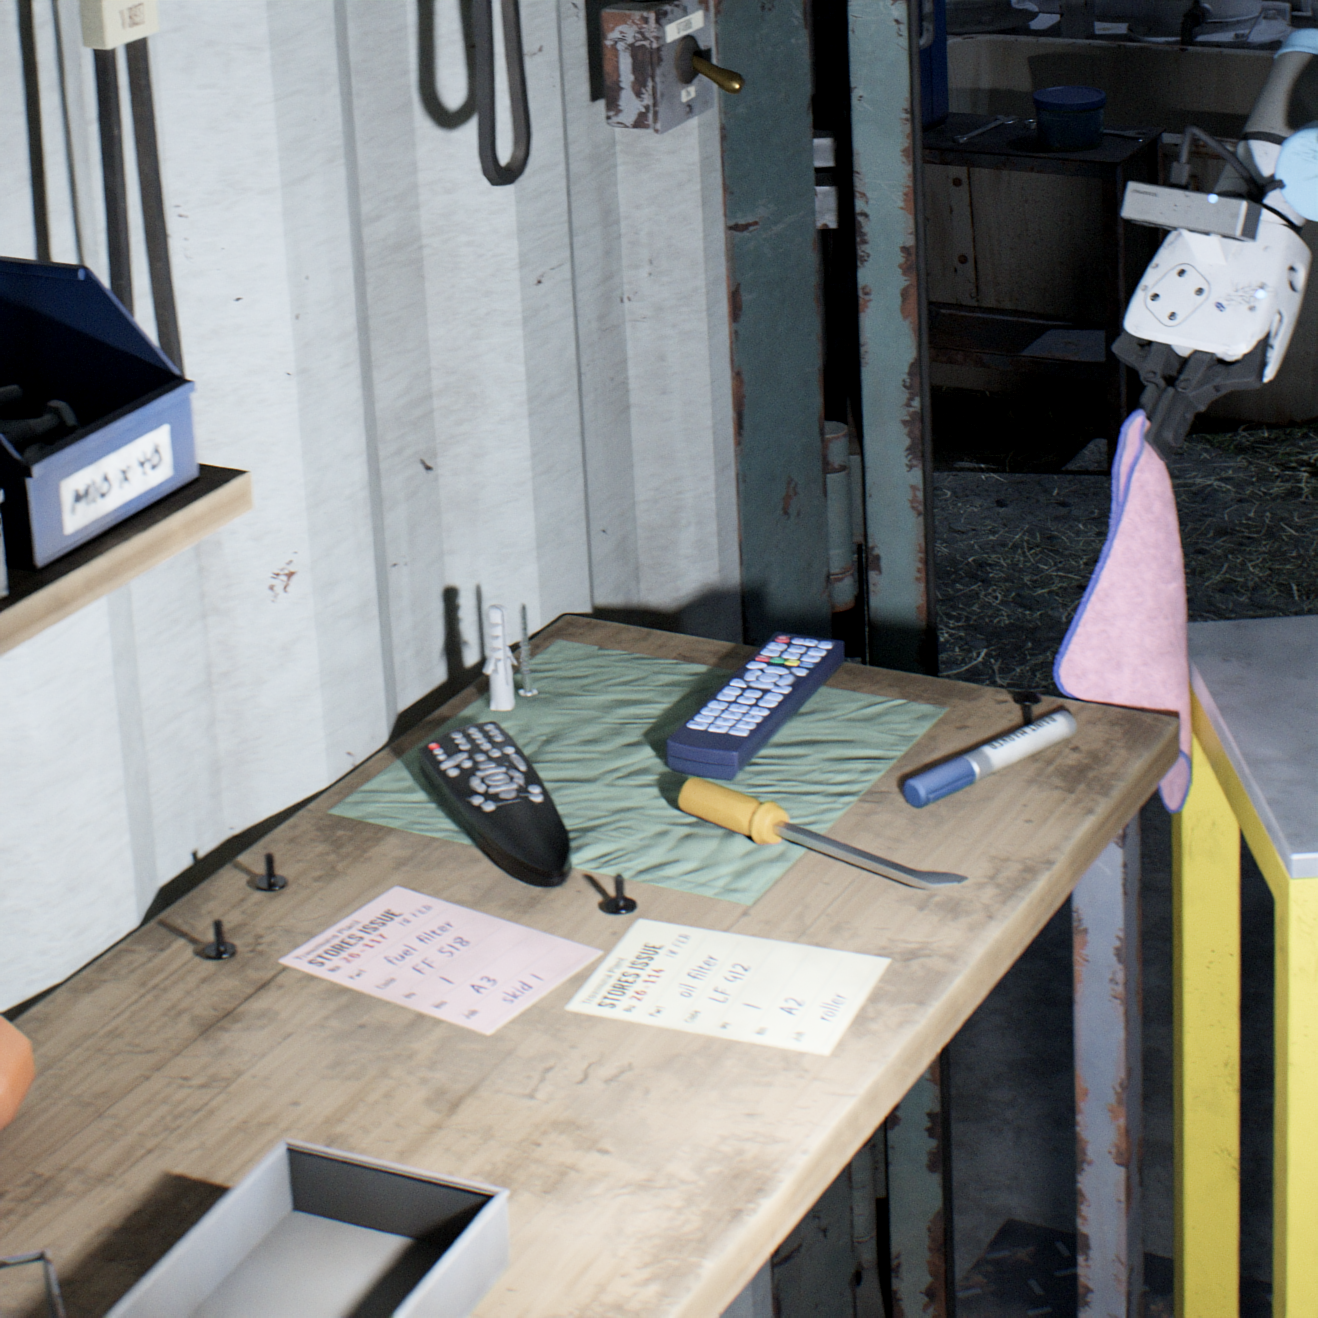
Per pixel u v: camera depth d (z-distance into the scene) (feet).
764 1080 5.307
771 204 8.168
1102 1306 6.776
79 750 5.823
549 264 7.221
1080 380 17.700
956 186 17.650
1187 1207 7.219
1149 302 6.937
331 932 5.902
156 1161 5.178
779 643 6.899
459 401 7.074
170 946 5.894
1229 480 16.442
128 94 6.024
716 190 7.923
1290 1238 6.123
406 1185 4.881
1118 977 6.583
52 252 5.675
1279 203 6.918
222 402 6.285
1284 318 6.835
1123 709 6.632
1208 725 6.702
